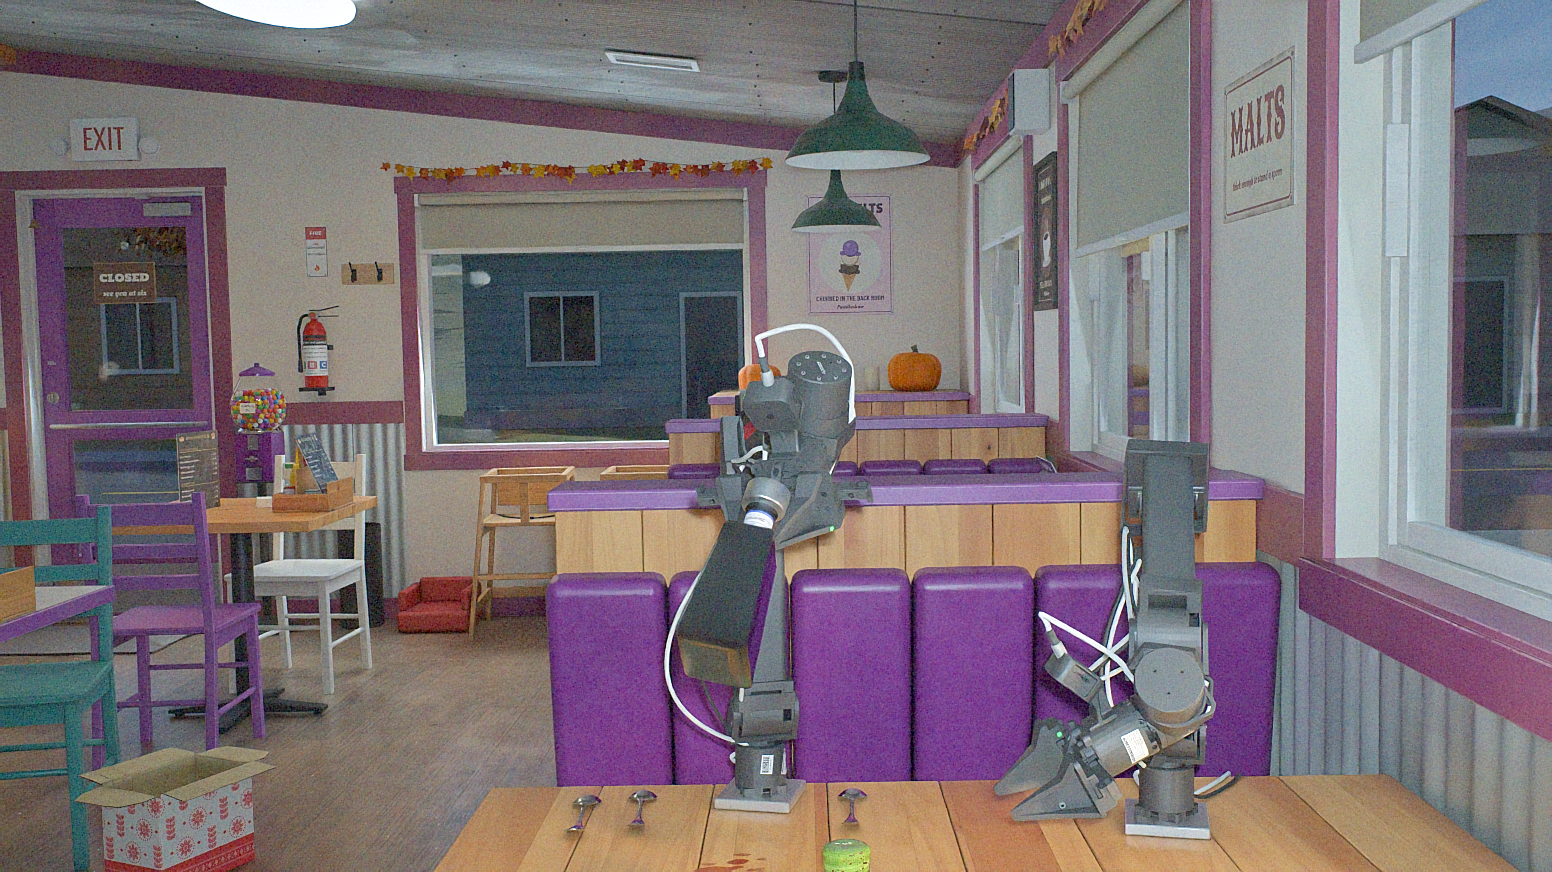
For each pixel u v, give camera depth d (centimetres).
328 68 634.5
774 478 130.7
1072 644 217.5
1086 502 228.8
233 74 671.5
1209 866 148.6
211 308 679.0
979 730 220.7
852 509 231.4
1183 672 129.0
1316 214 202.5
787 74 538.6
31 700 353.0
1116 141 345.6
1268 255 229.0
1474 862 148.4
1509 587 164.5
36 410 689.8
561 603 216.4
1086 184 381.8
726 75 554.3
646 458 681.9
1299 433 216.1
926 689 219.4
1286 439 221.9
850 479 239.2
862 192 674.7
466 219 678.7
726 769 222.4
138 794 337.5
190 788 340.7
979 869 148.9
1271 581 215.4
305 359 670.4
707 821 166.9
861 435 431.0
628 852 155.8
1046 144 431.5
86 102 674.8
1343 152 198.4
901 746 221.6
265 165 676.1
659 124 671.5
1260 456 234.7
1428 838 155.6
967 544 231.7
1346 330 200.0
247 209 677.5
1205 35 258.3
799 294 678.1
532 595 678.0
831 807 169.6
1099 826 161.3
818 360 136.3
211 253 677.3
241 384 683.2
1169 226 293.3
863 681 219.0
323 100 672.0
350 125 674.5
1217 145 255.7
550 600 216.7
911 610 218.9
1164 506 148.0
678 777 223.5
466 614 650.0
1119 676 218.6
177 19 551.7
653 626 217.3
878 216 675.0
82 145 671.6
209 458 510.2
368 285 679.5
